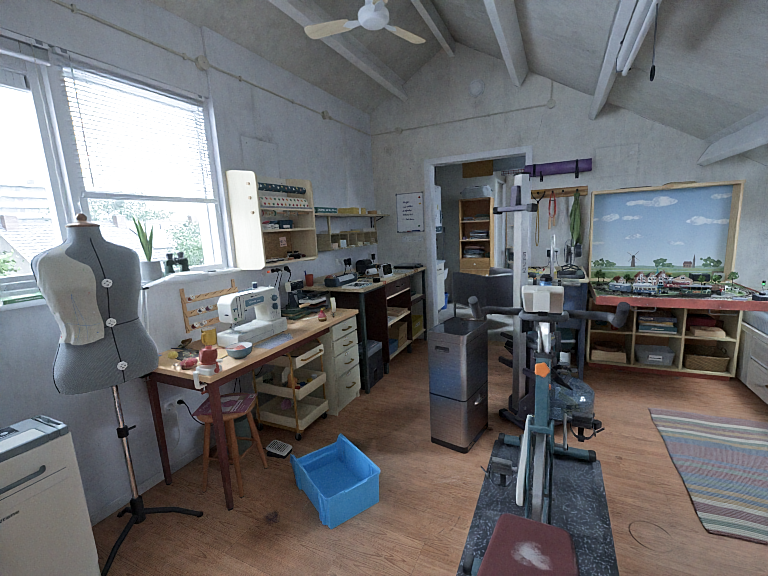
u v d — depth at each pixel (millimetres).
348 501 1702
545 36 2580
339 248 3364
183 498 1917
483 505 1755
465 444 2158
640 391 2818
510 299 4537
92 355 1401
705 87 2193
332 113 3505
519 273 2159
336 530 1664
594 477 1903
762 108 2124
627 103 3017
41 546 1207
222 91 2367
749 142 2187
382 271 3347
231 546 1607
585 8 2019
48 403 1597
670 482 1854
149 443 2002
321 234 3262
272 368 2858
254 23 2391
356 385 2890
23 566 1167
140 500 1646
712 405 2564
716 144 2818
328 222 3210
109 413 1818
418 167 4041
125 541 1662
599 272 3255
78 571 1304
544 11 2263
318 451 2108
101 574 1461
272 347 2016
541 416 1349
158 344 2032
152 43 1964
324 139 3399
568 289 2832
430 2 2964
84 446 1725
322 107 3357
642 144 3152
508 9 2323
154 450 2029
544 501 1649
